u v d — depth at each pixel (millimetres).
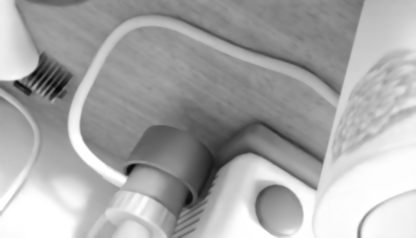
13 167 363
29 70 208
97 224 323
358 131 82
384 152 70
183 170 233
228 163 245
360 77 97
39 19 260
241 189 219
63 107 344
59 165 380
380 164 72
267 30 196
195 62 234
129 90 284
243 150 245
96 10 232
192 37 209
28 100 360
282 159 240
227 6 194
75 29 254
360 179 78
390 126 73
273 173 232
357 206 86
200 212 236
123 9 223
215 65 229
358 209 87
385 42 94
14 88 352
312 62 201
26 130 383
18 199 352
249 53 206
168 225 224
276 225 208
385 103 78
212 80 241
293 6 180
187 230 239
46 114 368
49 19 256
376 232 92
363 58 102
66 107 342
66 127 374
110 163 400
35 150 334
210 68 233
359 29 129
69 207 366
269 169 232
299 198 231
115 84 285
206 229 209
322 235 102
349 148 81
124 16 227
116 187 391
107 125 339
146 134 252
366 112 83
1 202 304
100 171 237
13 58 194
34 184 363
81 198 374
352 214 89
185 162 236
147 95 280
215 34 211
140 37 236
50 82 319
